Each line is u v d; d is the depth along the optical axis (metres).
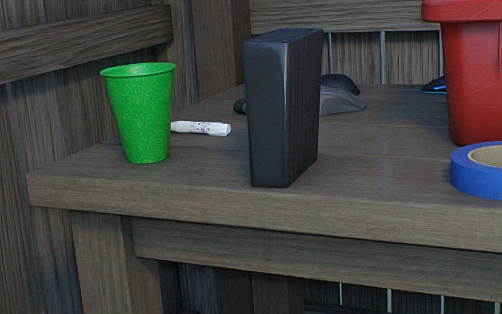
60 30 1.195
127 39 1.358
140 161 0.857
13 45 1.103
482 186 0.662
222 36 1.351
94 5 1.344
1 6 1.143
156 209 0.786
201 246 0.836
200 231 0.831
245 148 0.892
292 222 0.721
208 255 0.835
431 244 0.667
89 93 1.344
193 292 1.644
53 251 1.277
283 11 1.466
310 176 0.763
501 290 0.702
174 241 0.850
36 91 1.221
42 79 1.232
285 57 0.691
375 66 1.464
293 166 0.742
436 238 0.663
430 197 0.675
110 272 0.876
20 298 1.211
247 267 0.817
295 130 0.732
